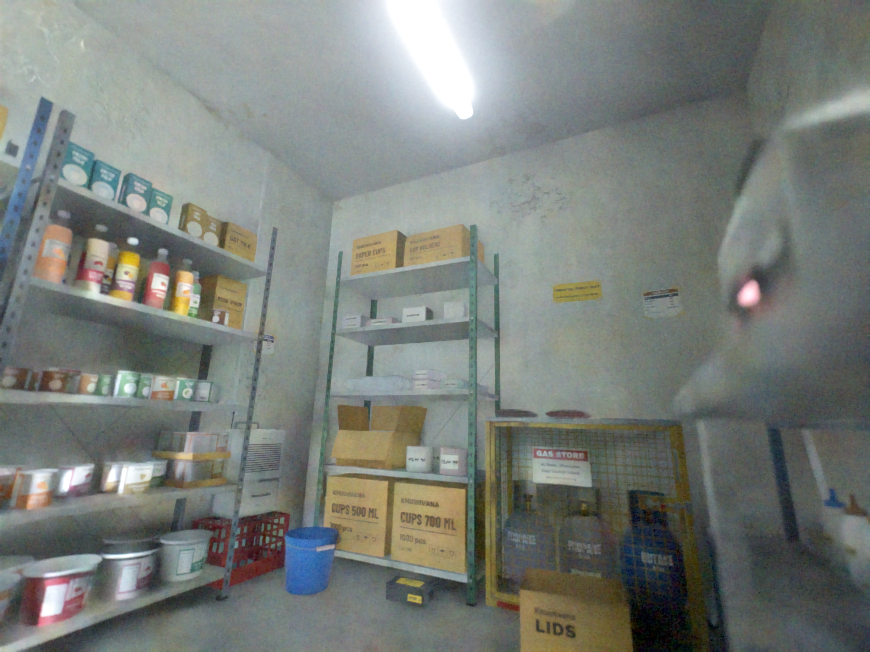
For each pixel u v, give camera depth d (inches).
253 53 86.50
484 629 67.13
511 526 80.97
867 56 48.07
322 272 133.66
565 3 74.64
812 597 32.40
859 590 34.46
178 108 94.58
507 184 112.95
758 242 20.09
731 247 25.12
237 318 88.03
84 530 72.90
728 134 91.14
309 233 129.70
